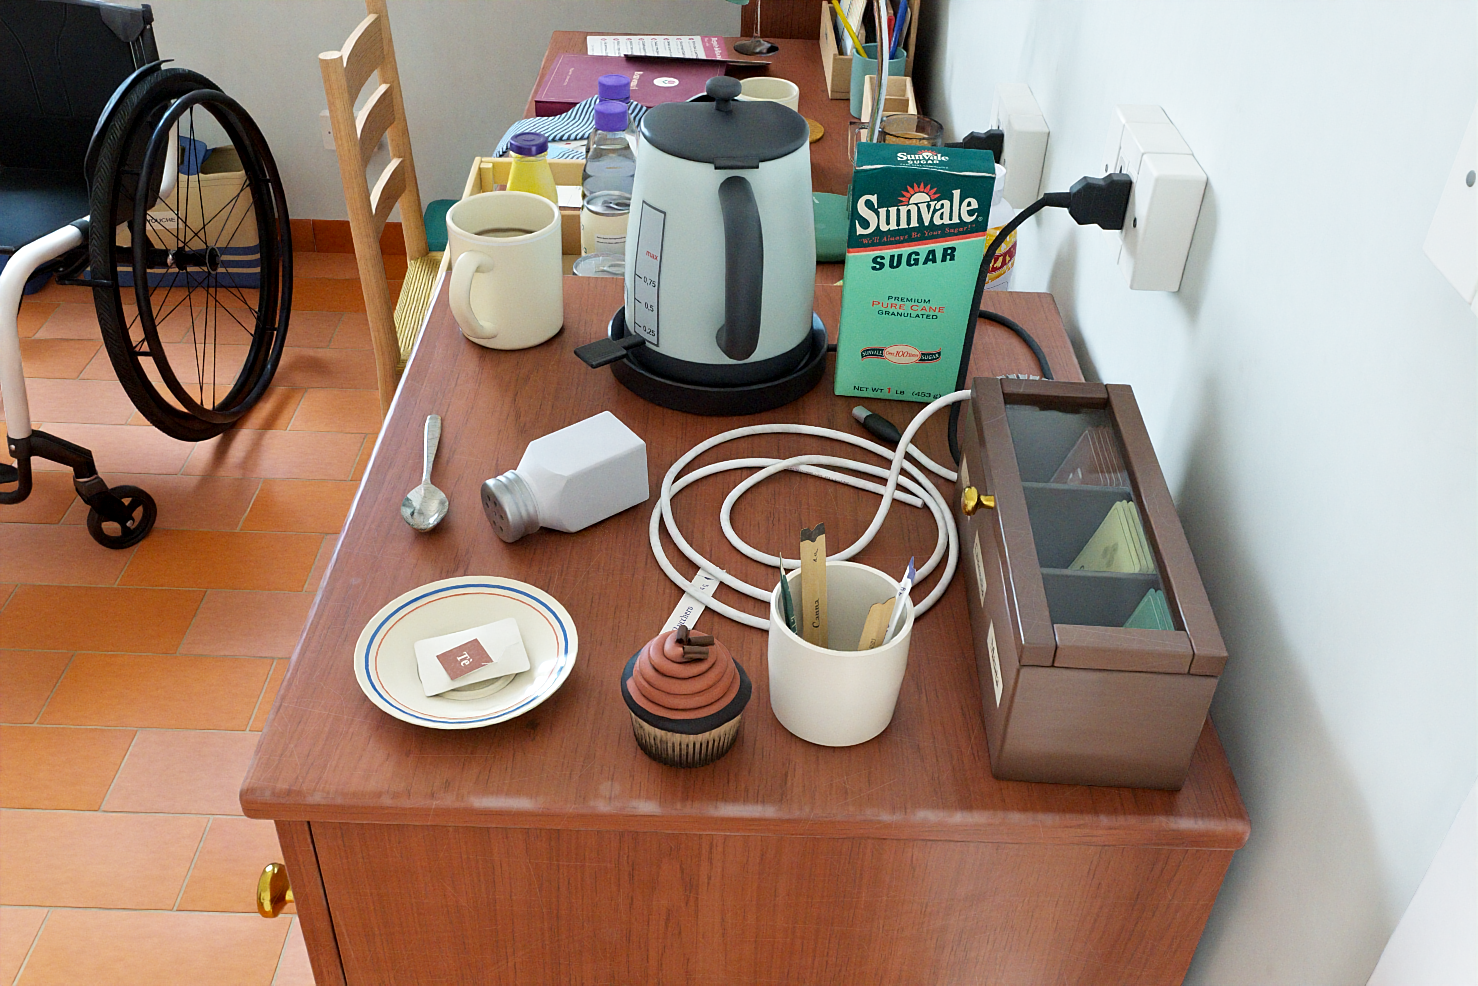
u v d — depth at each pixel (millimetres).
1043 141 1205
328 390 2625
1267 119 717
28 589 2134
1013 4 1374
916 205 869
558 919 726
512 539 801
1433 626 535
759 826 663
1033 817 660
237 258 2888
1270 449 698
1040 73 1244
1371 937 576
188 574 2175
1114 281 986
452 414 926
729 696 663
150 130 2246
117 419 2522
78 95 2326
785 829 664
